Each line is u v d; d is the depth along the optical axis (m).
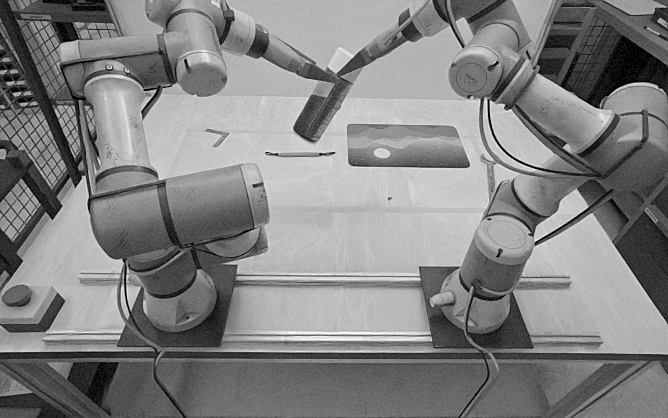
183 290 0.669
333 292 0.806
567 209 1.002
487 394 1.171
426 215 0.972
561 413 1.034
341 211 0.973
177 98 1.337
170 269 0.617
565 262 0.879
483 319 0.697
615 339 0.749
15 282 0.800
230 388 1.161
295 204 0.986
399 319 0.766
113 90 0.447
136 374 1.181
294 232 0.919
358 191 1.027
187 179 0.412
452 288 0.723
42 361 0.751
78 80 0.458
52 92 2.688
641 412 1.371
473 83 0.482
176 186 0.404
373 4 1.158
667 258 1.458
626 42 2.261
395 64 1.289
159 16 0.508
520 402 1.157
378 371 1.210
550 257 0.888
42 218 1.930
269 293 0.799
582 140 0.477
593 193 2.185
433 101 1.372
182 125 1.221
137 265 0.598
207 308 0.719
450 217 0.969
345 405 1.137
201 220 0.405
